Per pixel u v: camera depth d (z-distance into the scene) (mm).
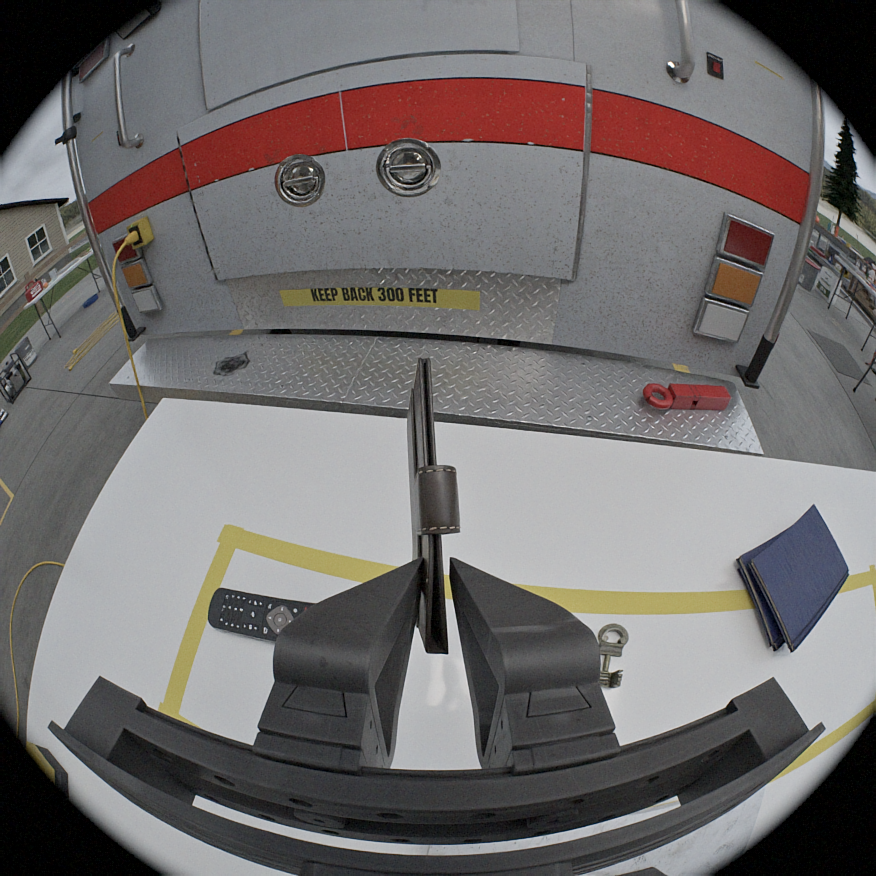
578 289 905
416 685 317
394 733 82
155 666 306
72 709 221
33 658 736
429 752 269
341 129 674
